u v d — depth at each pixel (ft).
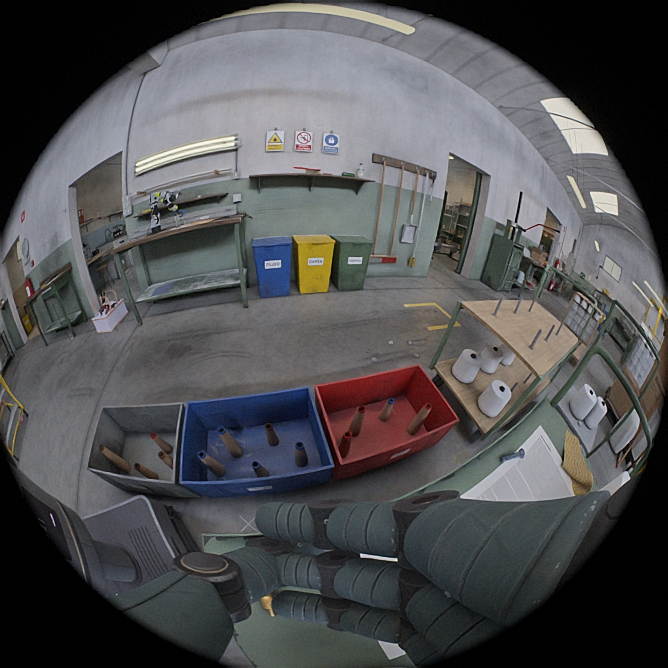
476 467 0.964
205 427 3.255
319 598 0.194
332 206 7.101
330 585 0.189
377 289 8.453
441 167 6.614
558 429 1.032
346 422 3.759
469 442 3.361
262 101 3.718
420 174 6.768
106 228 8.546
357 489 2.801
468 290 9.722
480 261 10.619
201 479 2.405
